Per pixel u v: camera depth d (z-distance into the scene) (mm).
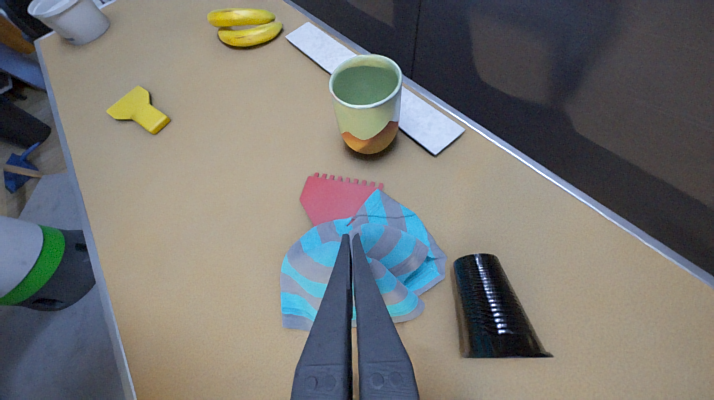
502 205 297
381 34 536
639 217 354
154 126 429
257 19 473
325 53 447
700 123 251
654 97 264
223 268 316
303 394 82
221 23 477
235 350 274
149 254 340
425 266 272
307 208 326
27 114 1665
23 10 1278
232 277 309
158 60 534
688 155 273
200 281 313
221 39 506
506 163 318
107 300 321
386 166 343
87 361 407
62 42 630
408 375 84
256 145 394
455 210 303
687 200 299
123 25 621
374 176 339
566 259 263
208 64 502
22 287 384
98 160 432
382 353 91
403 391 80
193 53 526
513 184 306
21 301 399
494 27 345
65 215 544
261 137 399
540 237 276
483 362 238
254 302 293
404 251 217
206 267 320
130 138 444
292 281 278
